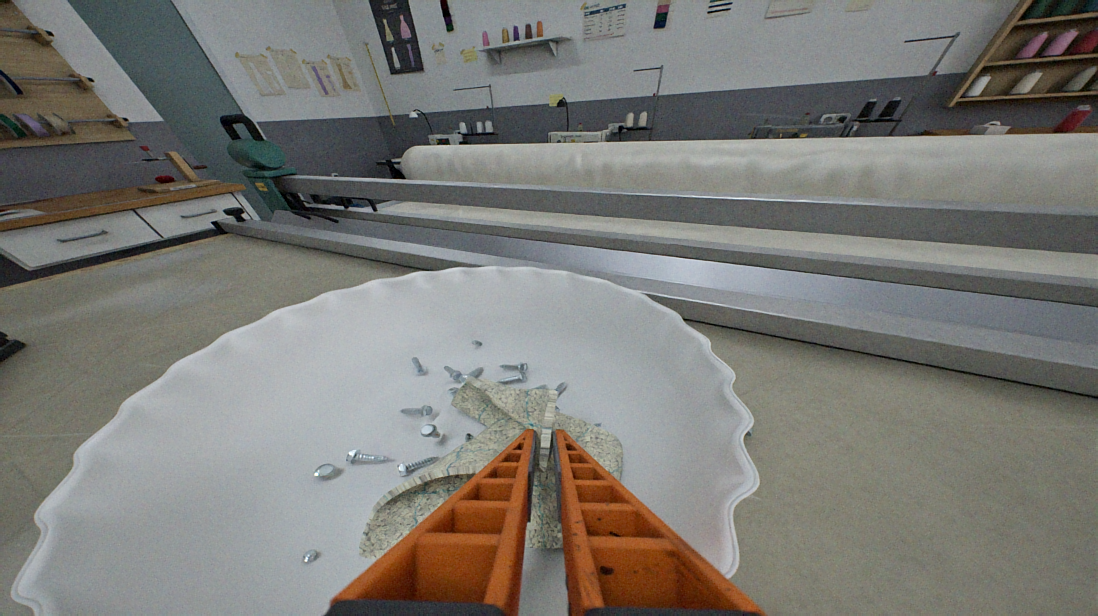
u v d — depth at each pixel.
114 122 1.415
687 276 0.378
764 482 0.195
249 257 0.591
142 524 0.127
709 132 2.284
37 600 0.088
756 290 0.349
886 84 1.790
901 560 0.159
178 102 2.308
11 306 0.465
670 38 2.038
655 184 0.631
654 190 0.398
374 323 0.264
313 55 2.825
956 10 1.542
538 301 0.269
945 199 0.472
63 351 0.357
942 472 0.194
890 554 0.161
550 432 0.152
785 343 0.304
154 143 1.554
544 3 2.188
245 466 0.180
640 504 0.078
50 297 0.485
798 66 1.885
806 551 0.164
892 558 0.160
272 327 0.213
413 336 0.282
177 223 1.320
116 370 0.323
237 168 2.693
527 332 0.285
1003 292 0.343
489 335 0.291
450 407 0.246
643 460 0.180
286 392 0.219
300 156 3.009
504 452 0.122
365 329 0.261
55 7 1.238
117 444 0.139
